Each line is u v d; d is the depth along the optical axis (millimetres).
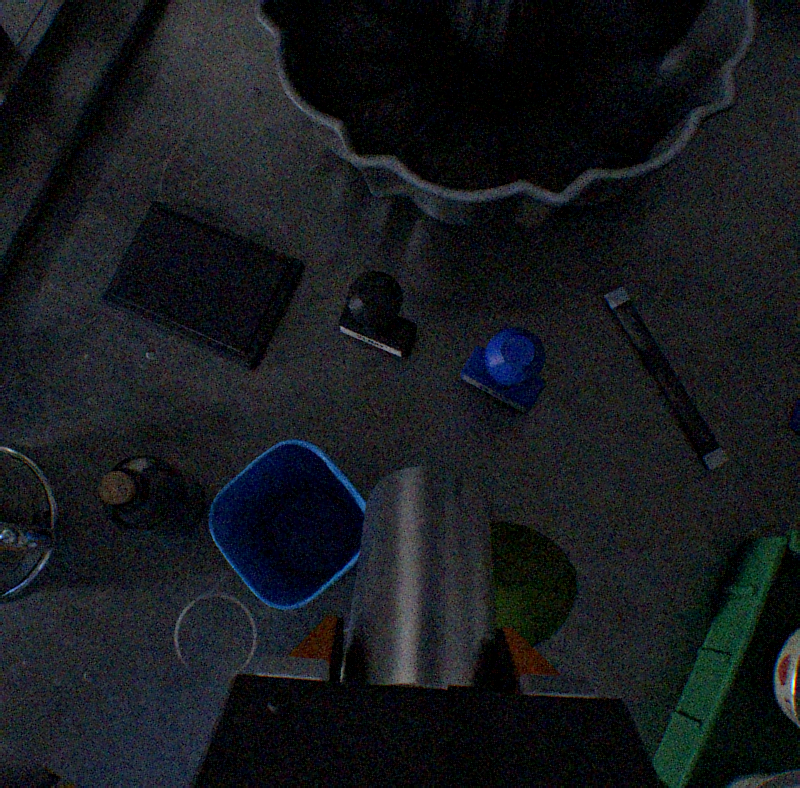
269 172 501
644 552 427
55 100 514
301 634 440
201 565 454
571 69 475
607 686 415
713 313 448
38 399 488
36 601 462
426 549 263
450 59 455
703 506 428
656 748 405
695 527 426
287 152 502
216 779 155
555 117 471
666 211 464
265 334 470
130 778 435
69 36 523
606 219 468
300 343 475
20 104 517
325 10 495
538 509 438
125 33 518
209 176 505
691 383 442
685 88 450
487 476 445
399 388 462
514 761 160
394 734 170
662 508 430
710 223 459
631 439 440
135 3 522
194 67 523
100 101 523
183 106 518
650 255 460
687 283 454
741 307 447
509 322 462
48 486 470
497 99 460
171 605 452
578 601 426
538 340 389
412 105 488
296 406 467
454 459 449
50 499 467
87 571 462
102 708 444
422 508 282
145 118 520
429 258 476
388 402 461
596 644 420
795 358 437
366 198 489
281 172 500
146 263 485
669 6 458
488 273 470
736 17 392
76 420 482
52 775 1015
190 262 482
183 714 438
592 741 166
